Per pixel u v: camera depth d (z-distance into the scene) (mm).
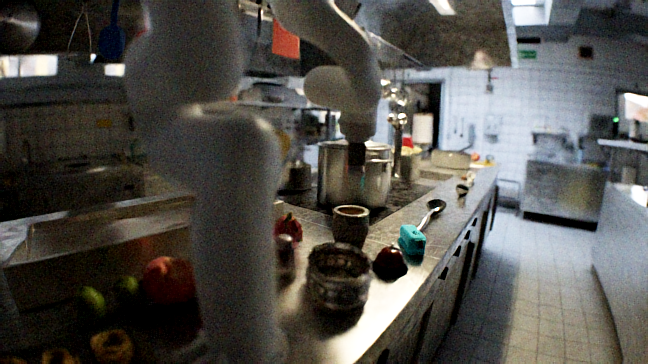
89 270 399
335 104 459
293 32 373
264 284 294
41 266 328
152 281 385
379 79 427
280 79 7097
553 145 3529
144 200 1010
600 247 1690
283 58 4179
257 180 261
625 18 1966
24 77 4061
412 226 712
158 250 509
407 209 1012
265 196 277
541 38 3388
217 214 252
